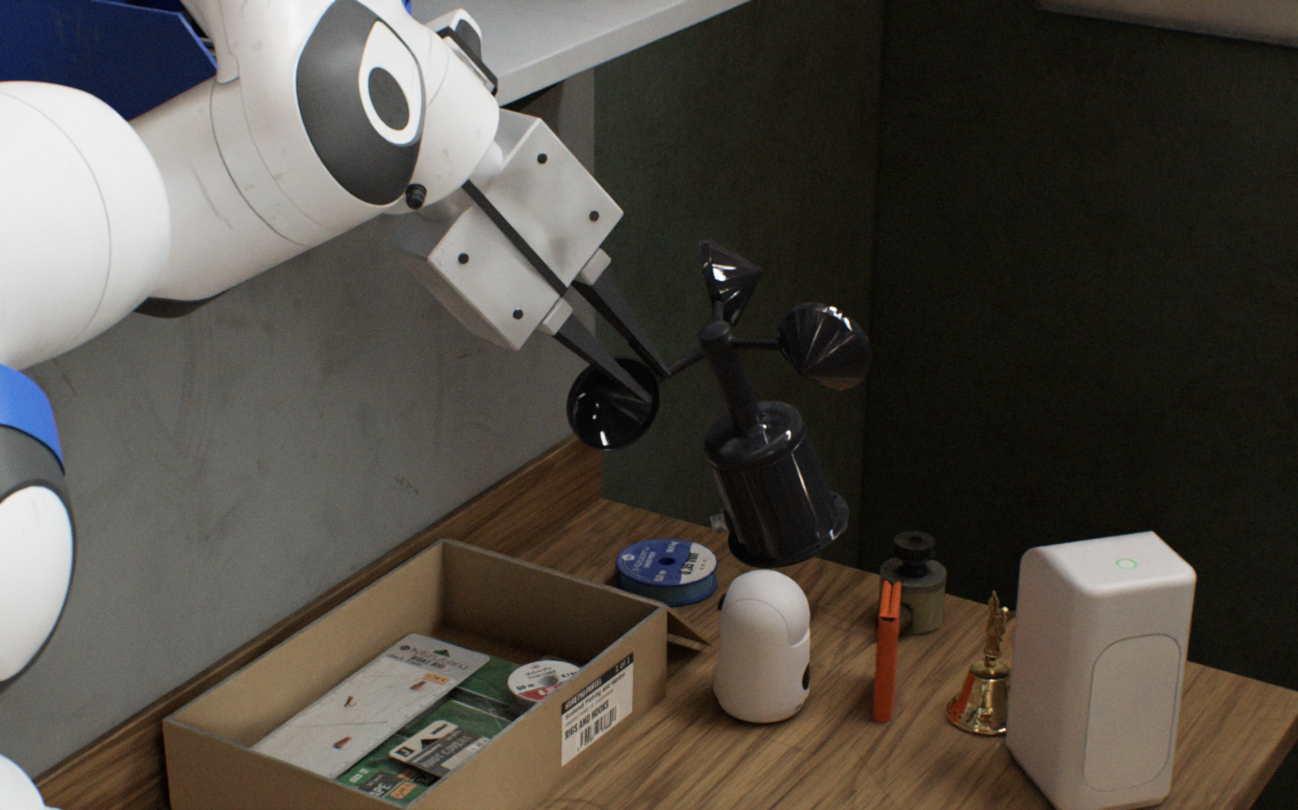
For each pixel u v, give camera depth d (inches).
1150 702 66.55
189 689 68.45
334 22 43.60
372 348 72.78
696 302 91.42
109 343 62.47
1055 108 97.33
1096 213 98.10
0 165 32.62
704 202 90.08
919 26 99.26
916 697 74.03
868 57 99.55
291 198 42.92
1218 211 95.19
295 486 71.02
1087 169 97.58
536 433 82.39
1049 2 95.14
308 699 72.09
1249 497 99.20
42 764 64.10
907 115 101.14
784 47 92.76
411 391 75.15
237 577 69.61
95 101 35.80
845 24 96.93
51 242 33.07
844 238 101.70
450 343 76.43
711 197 90.47
